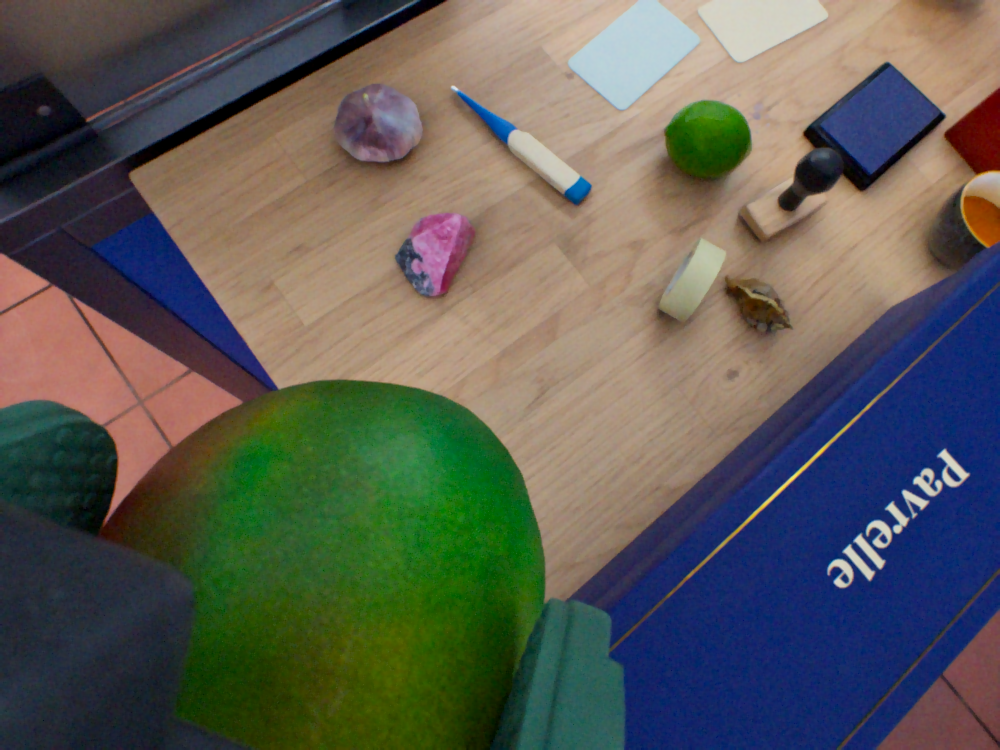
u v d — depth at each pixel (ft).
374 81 1.646
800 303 1.619
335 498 0.376
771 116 1.745
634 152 1.674
